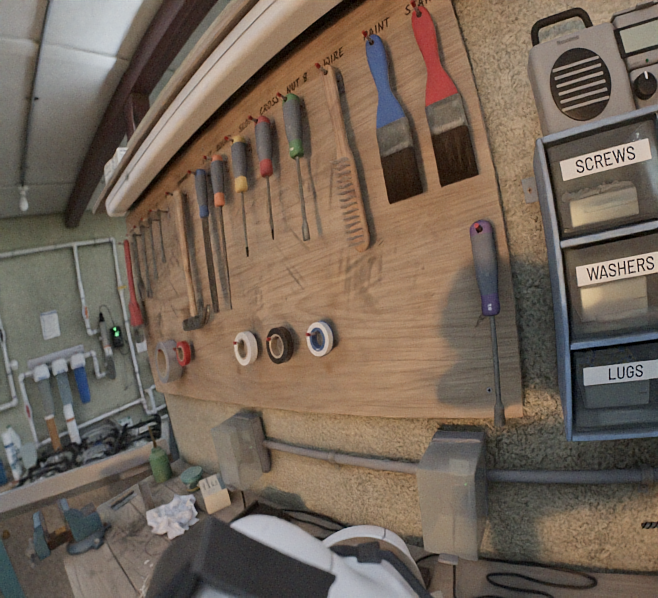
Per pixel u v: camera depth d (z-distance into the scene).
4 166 1.297
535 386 0.424
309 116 0.551
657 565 0.310
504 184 0.413
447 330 0.462
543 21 0.286
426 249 0.464
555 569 0.405
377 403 0.559
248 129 0.650
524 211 0.403
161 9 0.900
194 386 0.967
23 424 1.784
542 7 0.328
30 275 1.939
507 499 0.469
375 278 0.525
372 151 0.490
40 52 0.814
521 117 0.380
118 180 0.862
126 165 0.810
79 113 1.247
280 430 0.798
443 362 0.473
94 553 0.703
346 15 0.471
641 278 0.243
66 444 1.944
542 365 0.414
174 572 0.076
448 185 0.427
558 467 0.410
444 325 0.464
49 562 1.001
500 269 0.401
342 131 0.473
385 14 0.432
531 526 0.445
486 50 0.391
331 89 0.471
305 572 0.090
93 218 2.391
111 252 2.510
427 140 0.434
